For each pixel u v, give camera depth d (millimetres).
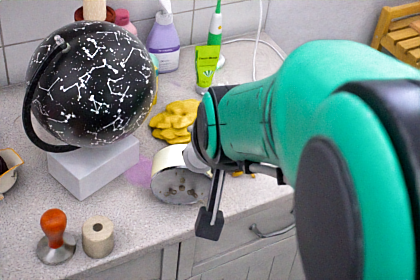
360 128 169
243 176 1065
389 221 152
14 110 1135
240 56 1357
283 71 285
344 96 185
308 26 1543
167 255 1025
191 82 1262
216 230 558
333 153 177
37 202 970
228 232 1094
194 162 750
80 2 1153
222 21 1370
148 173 1046
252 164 427
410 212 154
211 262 1117
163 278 1065
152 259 1023
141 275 1036
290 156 266
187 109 1141
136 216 969
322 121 193
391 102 168
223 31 1391
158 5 1251
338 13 1571
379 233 154
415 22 1642
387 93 173
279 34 1506
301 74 266
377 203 156
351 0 1565
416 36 1619
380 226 154
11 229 923
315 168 187
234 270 1182
